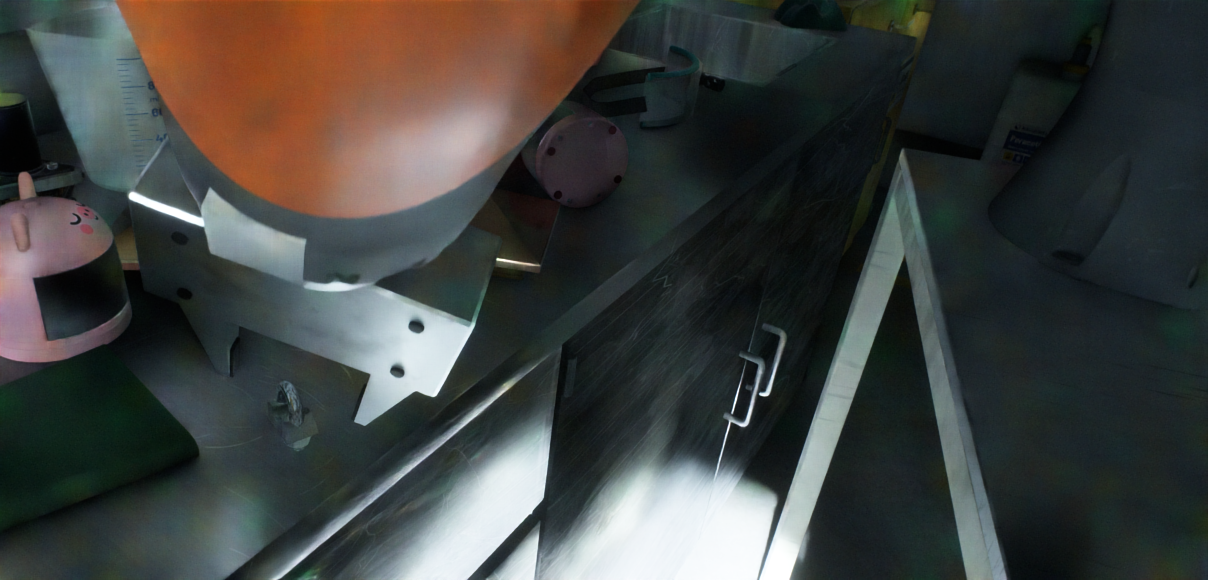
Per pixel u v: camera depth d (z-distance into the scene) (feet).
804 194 3.997
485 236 1.037
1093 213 2.379
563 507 2.622
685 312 3.002
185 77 0.561
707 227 2.865
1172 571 1.441
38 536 1.321
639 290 2.508
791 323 4.957
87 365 1.628
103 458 1.408
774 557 4.294
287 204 0.674
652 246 2.355
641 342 2.699
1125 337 2.117
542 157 2.403
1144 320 2.200
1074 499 1.582
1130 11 2.255
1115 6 2.321
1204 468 1.688
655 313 2.715
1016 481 1.615
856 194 5.309
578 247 2.306
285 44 0.481
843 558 5.236
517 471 2.204
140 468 1.420
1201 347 2.100
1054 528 1.512
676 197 2.650
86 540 1.321
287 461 1.505
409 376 1.111
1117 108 2.300
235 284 1.026
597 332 2.338
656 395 3.063
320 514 1.431
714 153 3.016
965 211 2.750
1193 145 2.177
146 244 1.000
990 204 2.751
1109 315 2.210
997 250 2.509
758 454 6.035
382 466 1.546
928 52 9.759
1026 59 8.364
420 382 1.117
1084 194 2.366
